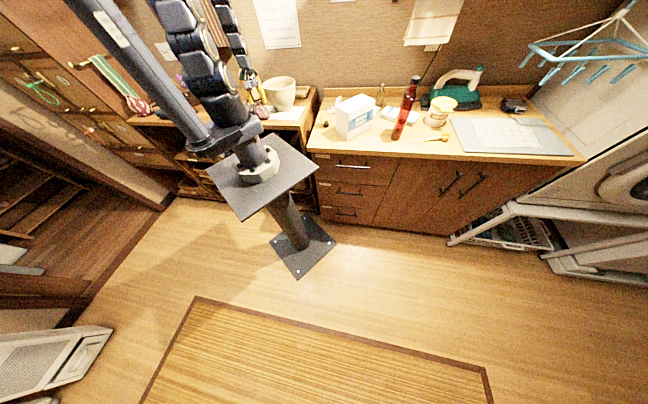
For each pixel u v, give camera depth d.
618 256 0.857
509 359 0.897
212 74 0.334
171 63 0.969
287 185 0.543
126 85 0.860
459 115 0.743
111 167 1.289
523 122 0.664
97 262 1.445
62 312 1.140
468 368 0.892
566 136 0.636
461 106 0.759
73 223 1.718
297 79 0.918
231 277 1.270
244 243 1.417
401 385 0.881
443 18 0.496
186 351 1.044
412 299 1.087
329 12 0.682
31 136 0.952
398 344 0.971
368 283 1.162
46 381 0.881
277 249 1.347
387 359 0.941
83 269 1.420
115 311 1.211
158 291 1.262
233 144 0.429
